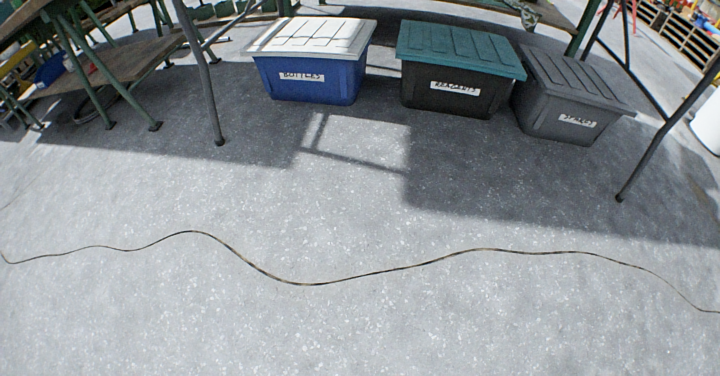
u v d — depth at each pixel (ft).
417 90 2.500
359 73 2.649
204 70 1.849
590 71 2.187
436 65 2.201
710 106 2.440
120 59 2.697
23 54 2.975
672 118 1.298
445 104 2.585
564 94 1.925
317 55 2.178
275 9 4.425
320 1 4.788
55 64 2.735
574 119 2.188
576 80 2.044
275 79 2.580
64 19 1.378
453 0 2.999
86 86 2.139
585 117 2.129
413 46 2.170
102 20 3.680
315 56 2.190
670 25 6.912
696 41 5.852
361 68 2.688
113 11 3.969
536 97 2.194
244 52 2.259
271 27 2.553
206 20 4.615
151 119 2.605
